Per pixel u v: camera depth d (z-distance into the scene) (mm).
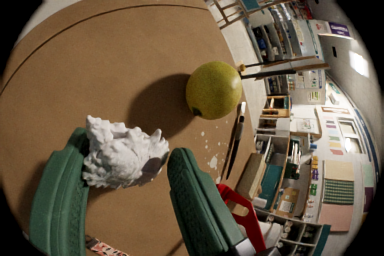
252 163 350
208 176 67
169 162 90
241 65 1560
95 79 89
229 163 259
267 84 3387
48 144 59
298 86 2879
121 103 112
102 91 97
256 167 332
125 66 109
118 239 104
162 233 155
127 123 119
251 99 2445
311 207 1051
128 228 117
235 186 317
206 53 194
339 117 1683
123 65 107
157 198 149
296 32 1602
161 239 154
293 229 990
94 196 92
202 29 183
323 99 2334
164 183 156
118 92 109
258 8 670
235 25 2000
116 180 53
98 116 97
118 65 103
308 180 1462
